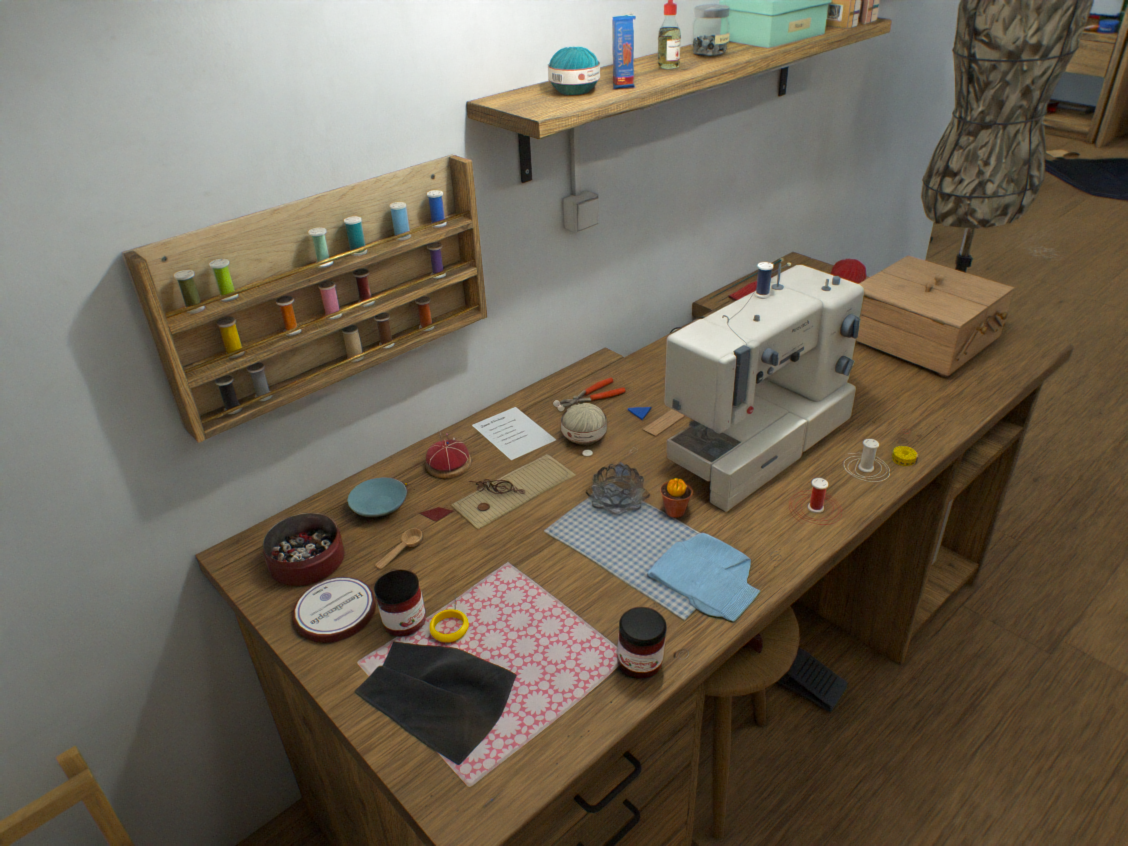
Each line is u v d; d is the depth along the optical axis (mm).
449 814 1051
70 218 1117
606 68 1613
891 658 2143
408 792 1077
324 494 1568
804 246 2413
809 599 2278
